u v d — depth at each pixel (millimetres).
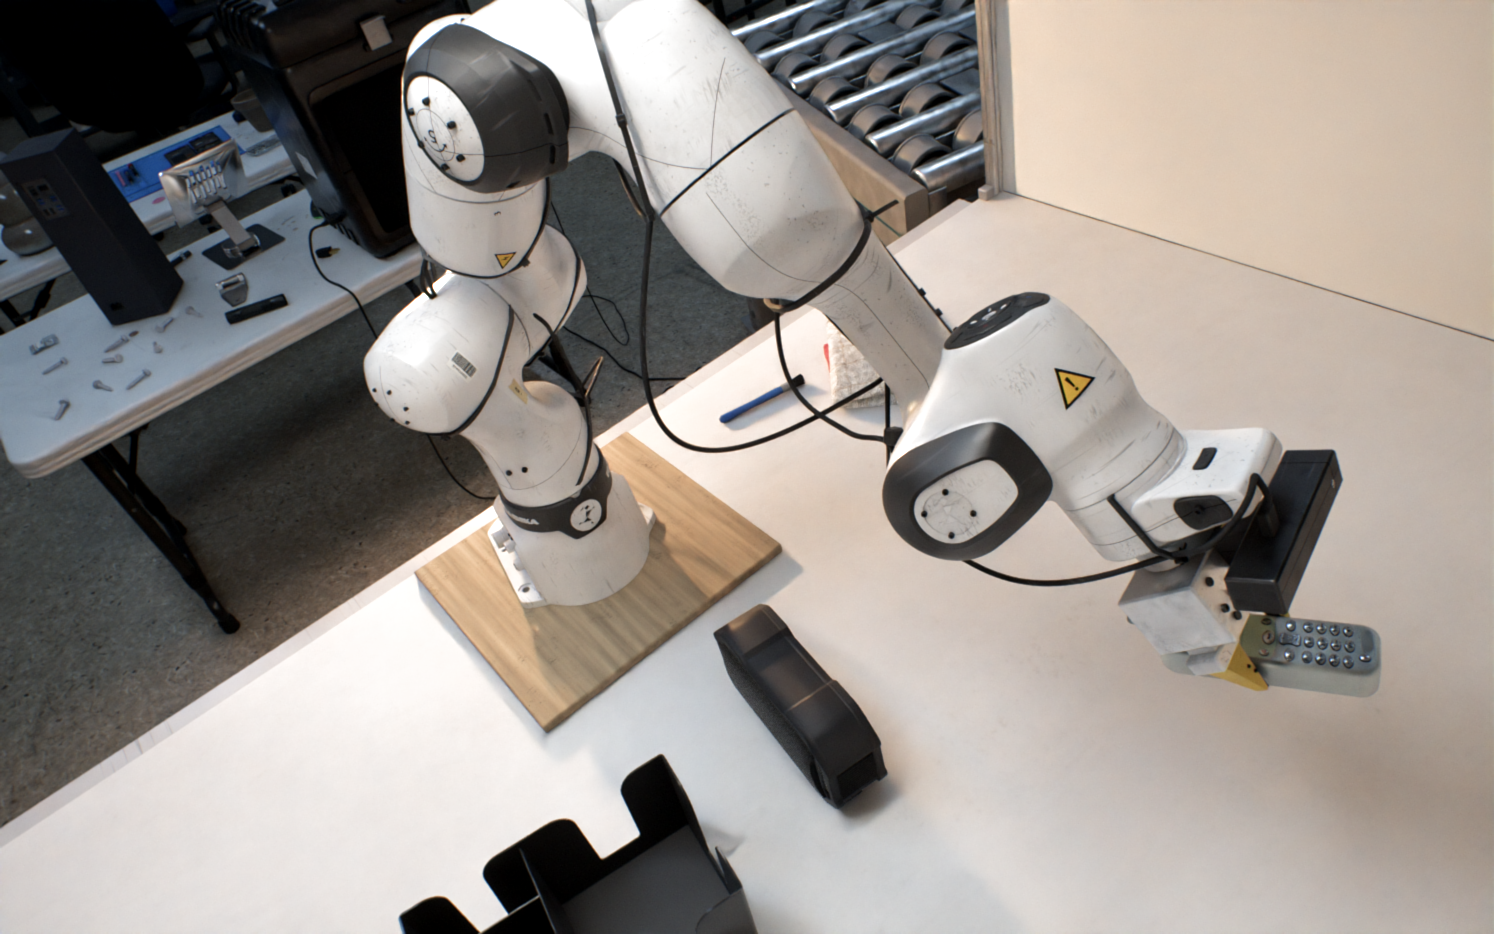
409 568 1266
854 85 2070
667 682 1050
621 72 604
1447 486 1031
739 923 787
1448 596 939
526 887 857
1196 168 1343
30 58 3509
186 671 2277
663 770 872
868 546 1132
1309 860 794
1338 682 655
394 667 1144
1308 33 1138
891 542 1130
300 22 1864
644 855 909
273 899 957
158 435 3047
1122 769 880
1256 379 1201
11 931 990
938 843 865
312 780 1051
